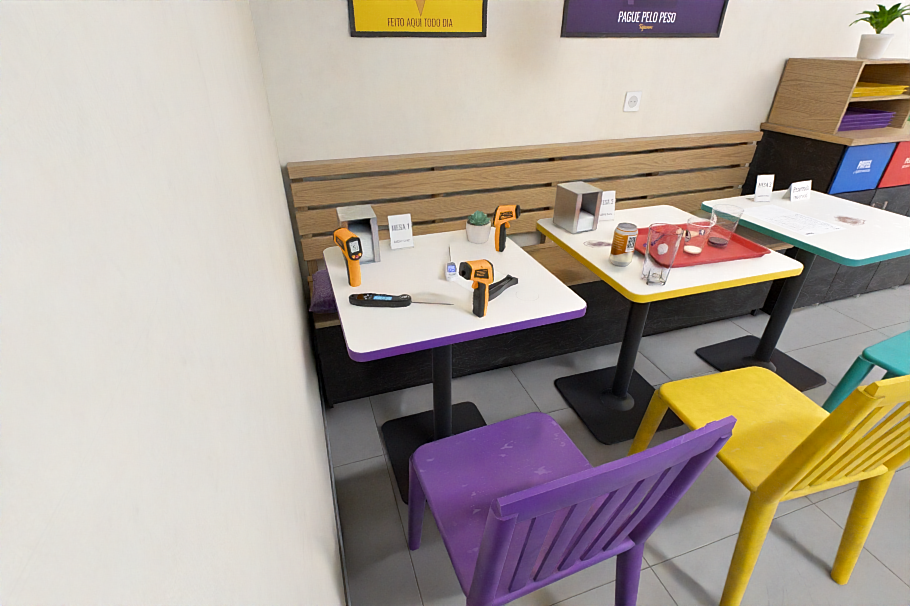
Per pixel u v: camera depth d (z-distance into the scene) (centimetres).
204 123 36.0
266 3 150.6
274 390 50.3
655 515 87.6
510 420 124.9
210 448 22.9
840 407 84.2
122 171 17.6
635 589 102.1
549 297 121.1
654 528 91.6
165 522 16.1
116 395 14.1
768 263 139.5
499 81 187.0
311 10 155.3
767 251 141.9
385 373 187.5
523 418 125.6
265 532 32.7
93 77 16.4
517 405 191.4
